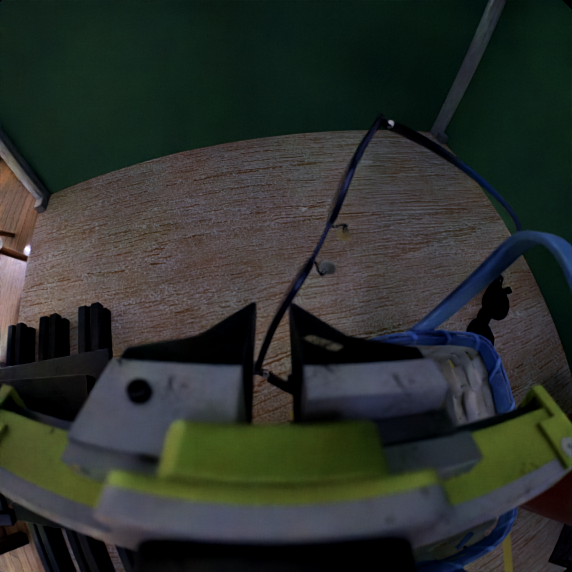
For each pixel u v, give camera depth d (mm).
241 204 359
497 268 113
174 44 240
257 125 397
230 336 87
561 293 288
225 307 298
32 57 166
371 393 59
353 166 97
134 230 336
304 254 331
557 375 272
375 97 385
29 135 255
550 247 73
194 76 291
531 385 267
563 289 284
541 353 287
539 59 191
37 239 326
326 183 383
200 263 319
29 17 119
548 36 154
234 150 406
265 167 391
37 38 149
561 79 176
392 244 344
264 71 311
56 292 293
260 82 327
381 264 331
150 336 280
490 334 294
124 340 275
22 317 274
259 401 259
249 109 365
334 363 72
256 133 411
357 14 245
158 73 269
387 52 304
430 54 306
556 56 162
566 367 277
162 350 75
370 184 388
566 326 283
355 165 97
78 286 298
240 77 312
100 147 334
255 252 328
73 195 363
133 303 294
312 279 317
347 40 283
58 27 153
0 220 1297
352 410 61
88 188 369
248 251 329
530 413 57
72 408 194
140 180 375
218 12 217
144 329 282
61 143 295
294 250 332
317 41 280
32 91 204
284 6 226
